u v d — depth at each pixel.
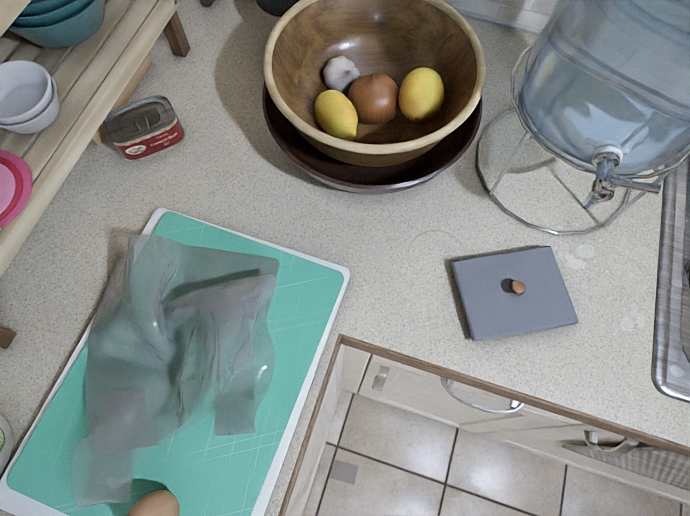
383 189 0.586
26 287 0.599
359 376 0.971
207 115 0.710
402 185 0.588
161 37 0.770
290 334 0.561
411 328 0.587
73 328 0.580
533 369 0.570
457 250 0.630
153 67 0.745
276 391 0.535
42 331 0.578
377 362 0.764
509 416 0.850
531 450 1.189
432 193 0.664
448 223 0.645
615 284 0.615
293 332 0.562
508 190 0.668
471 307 0.581
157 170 0.671
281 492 0.513
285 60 0.629
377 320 0.590
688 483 0.832
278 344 0.556
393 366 0.754
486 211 0.654
